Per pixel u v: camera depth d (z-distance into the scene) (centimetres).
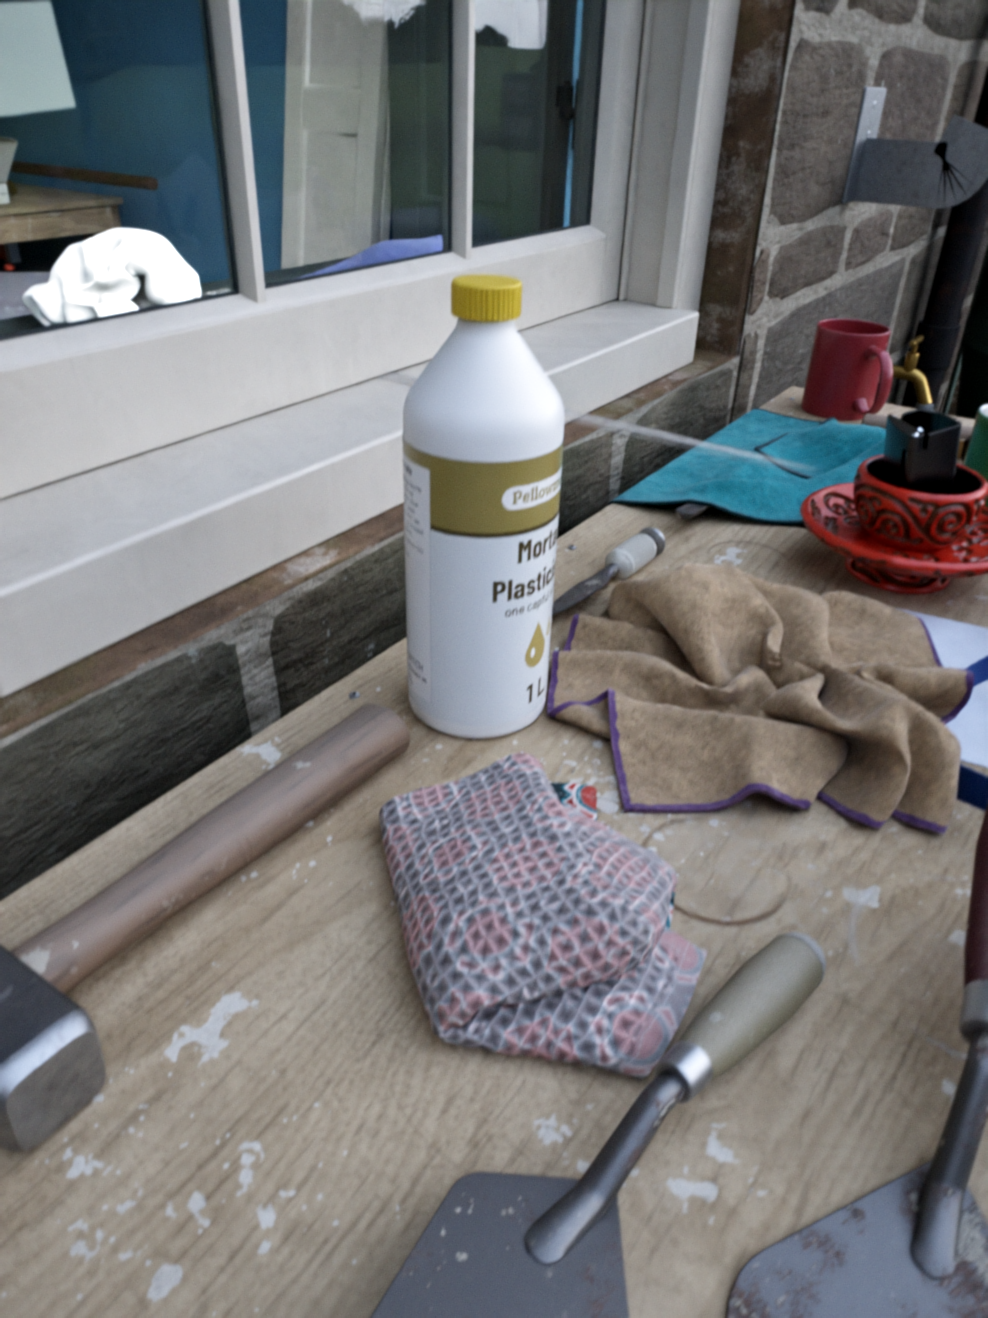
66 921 38.9
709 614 59.8
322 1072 36.7
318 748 49.3
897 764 49.2
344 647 68.4
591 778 52.6
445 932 38.4
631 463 100.3
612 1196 31.7
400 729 52.1
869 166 132.9
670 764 52.7
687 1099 33.5
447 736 55.5
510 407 45.7
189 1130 34.6
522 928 37.3
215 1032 38.1
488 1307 27.9
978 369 219.6
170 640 56.2
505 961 36.8
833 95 116.3
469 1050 37.8
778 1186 33.5
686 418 109.4
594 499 95.6
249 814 44.8
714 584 61.1
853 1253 31.4
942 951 42.8
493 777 47.6
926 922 44.2
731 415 122.4
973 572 67.2
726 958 42.1
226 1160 33.7
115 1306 29.6
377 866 46.3
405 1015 39.1
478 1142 34.5
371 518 72.2
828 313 143.3
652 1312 29.9
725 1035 34.9
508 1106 35.8
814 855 47.9
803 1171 34.0
